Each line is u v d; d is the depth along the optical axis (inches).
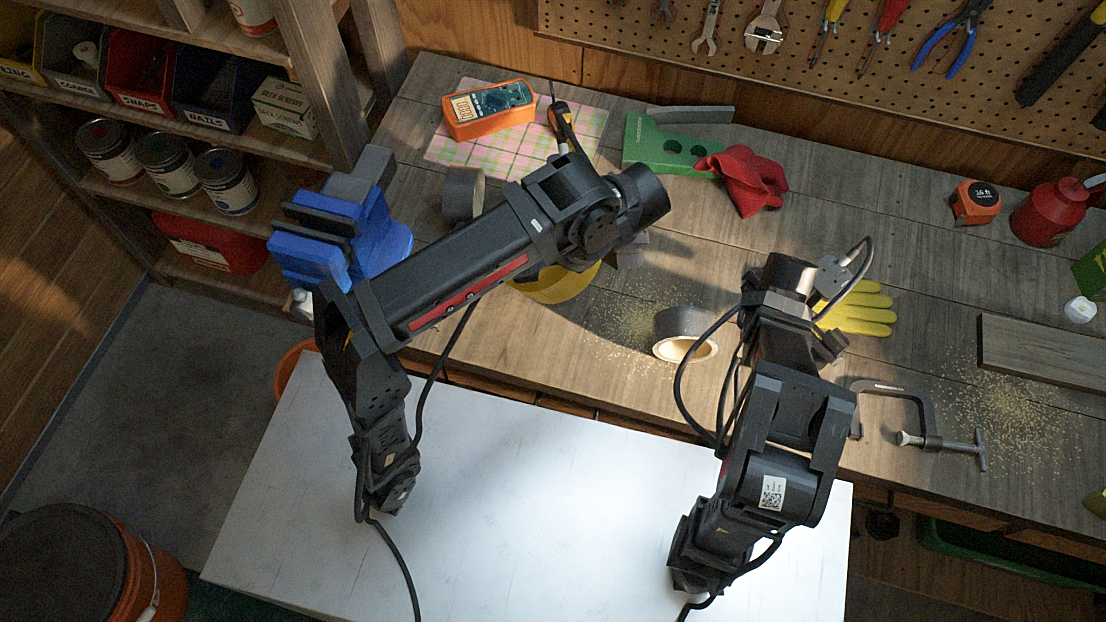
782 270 34.83
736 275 46.94
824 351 38.81
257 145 53.84
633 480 39.99
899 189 50.43
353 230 38.10
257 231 66.21
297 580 37.21
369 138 54.29
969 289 46.85
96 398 79.14
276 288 80.53
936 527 67.39
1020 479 41.19
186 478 75.40
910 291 46.74
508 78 54.32
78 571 57.58
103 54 53.30
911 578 65.37
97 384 79.88
